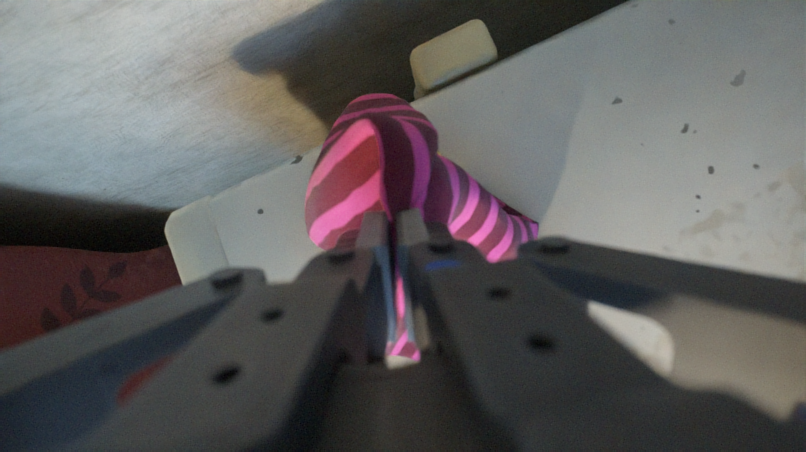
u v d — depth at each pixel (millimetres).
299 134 454
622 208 189
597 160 192
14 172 313
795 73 183
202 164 428
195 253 217
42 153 305
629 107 192
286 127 425
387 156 100
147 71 268
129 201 442
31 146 292
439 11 336
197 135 369
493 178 199
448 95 205
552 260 57
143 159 371
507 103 200
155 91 289
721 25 189
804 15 184
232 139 402
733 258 181
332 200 126
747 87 185
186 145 378
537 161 196
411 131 108
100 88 265
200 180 464
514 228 157
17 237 417
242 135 403
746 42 186
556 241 60
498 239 151
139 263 405
